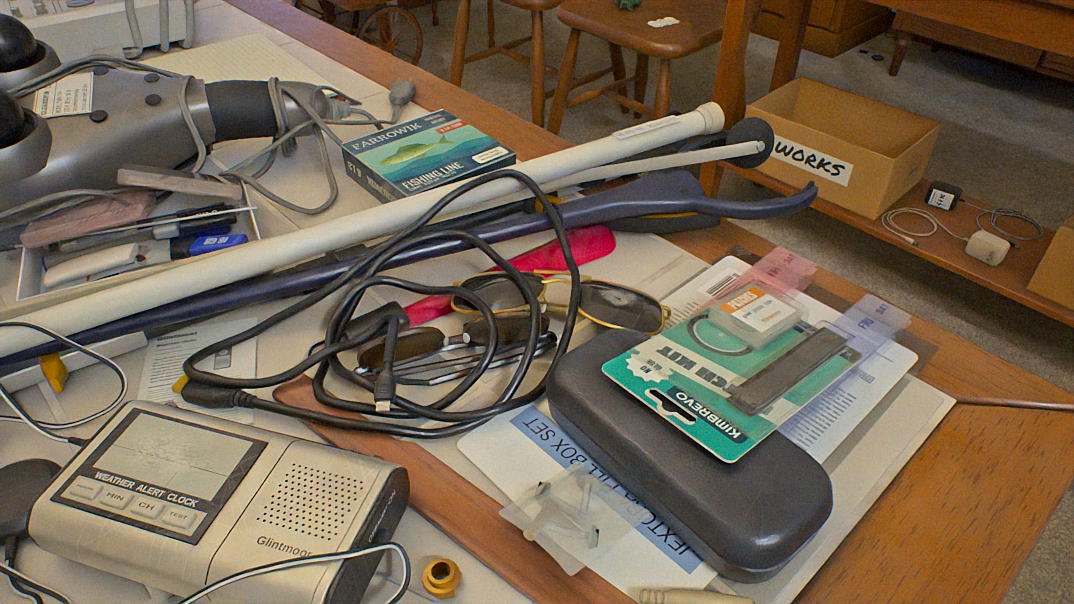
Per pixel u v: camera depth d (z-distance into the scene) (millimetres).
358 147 600
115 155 537
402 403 398
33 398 425
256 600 298
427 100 739
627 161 566
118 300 419
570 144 667
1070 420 414
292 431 407
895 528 360
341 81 776
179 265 473
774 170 1705
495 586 337
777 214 537
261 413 417
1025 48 2281
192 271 435
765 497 329
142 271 470
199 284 437
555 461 389
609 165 553
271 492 331
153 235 512
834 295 500
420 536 357
